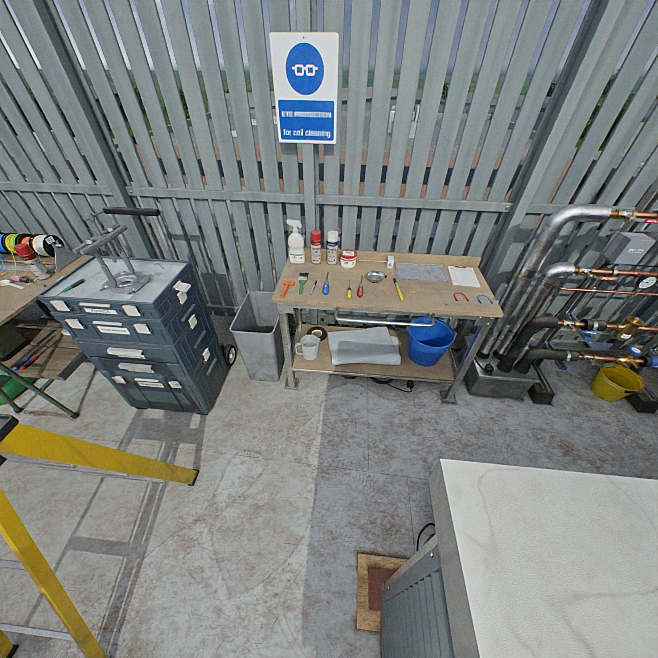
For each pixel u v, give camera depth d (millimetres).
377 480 1623
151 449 1742
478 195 1662
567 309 1799
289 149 1596
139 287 1345
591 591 371
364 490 1585
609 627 346
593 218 1328
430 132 1483
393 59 1312
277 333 1886
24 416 1896
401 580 891
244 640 1170
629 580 380
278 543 1407
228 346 2145
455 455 1731
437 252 1921
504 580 378
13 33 1377
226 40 1323
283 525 1462
